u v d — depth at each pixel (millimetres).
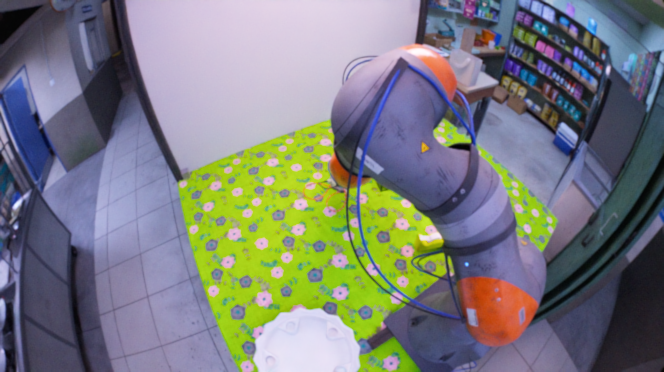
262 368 523
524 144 2645
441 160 304
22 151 1452
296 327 620
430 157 301
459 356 529
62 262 1173
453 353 541
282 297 792
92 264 1508
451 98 324
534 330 1174
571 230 1138
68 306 988
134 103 3471
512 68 3159
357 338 697
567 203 1144
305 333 652
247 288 808
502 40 3234
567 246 1002
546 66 2515
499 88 3404
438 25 2815
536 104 3210
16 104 1117
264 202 1062
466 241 333
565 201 1158
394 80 282
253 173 1177
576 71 1993
